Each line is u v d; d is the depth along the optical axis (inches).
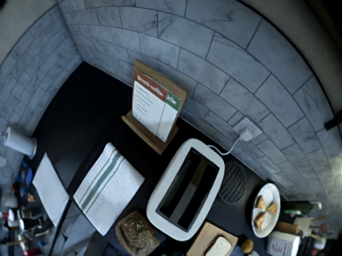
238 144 16.71
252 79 8.25
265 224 14.72
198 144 12.43
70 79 24.57
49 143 18.45
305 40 2.44
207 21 6.99
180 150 12.18
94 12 10.86
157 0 7.30
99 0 8.83
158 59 13.74
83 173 17.44
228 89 11.03
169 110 15.08
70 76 24.97
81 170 17.53
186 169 14.21
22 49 7.98
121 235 12.29
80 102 22.11
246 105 10.79
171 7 7.42
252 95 9.40
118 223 13.96
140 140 20.03
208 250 13.28
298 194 12.05
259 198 15.99
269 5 3.07
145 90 15.59
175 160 11.79
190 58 11.08
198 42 9.08
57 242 13.87
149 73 13.85
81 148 18.84
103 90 23.23
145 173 18.30
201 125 19.64
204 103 15.18
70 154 18.25
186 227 9.83
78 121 20.59
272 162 13.43
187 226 9.82
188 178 12.57
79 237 25.09
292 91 5.65
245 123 12.25
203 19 7.03
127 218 14.04
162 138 19.23
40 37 11.06
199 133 20.95
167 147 19.86
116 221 15.36
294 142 8.19
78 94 22.84
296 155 8.77
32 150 16.50
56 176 16.27
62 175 16.71
